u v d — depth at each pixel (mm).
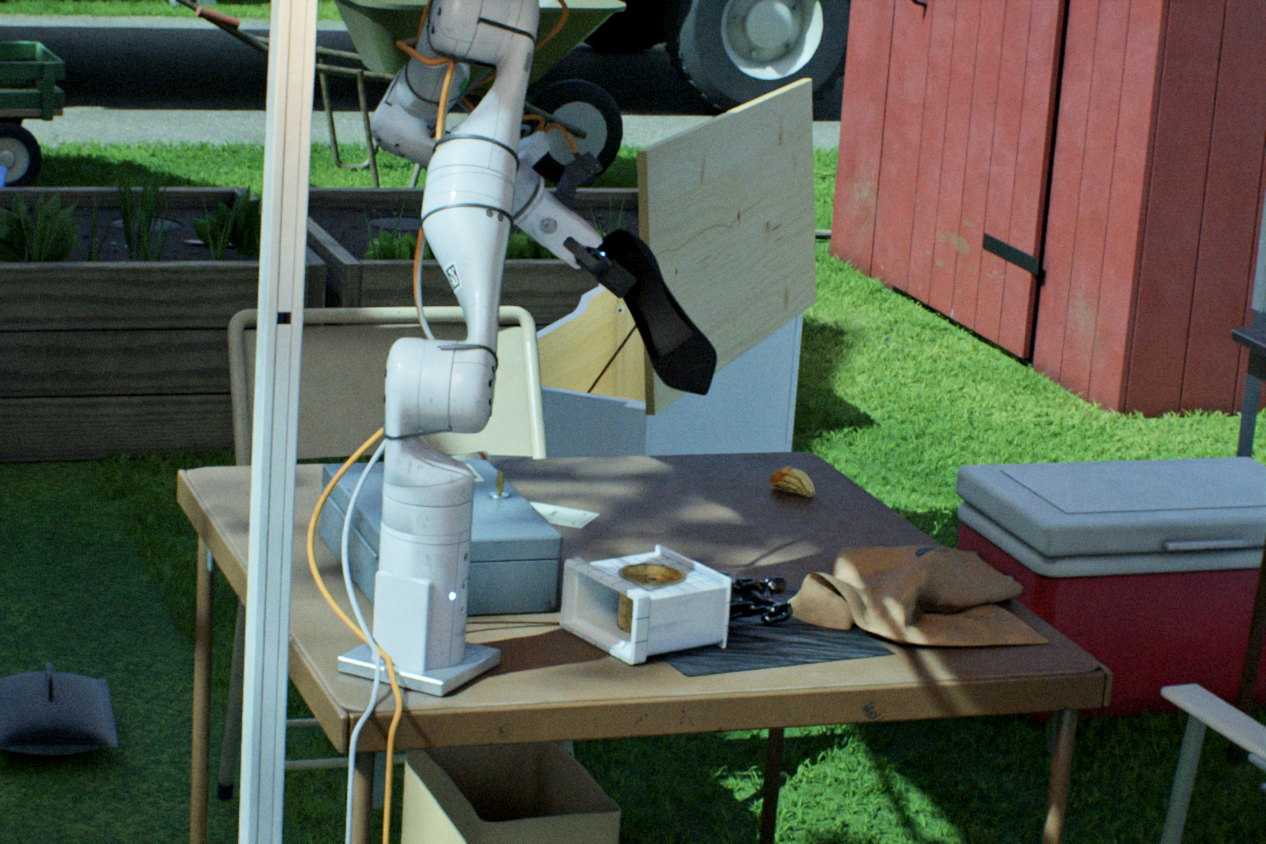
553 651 3157
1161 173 7002
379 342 4338
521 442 4354
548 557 3257
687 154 5105
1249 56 6997
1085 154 7256
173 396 6213
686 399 5241
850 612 3295
